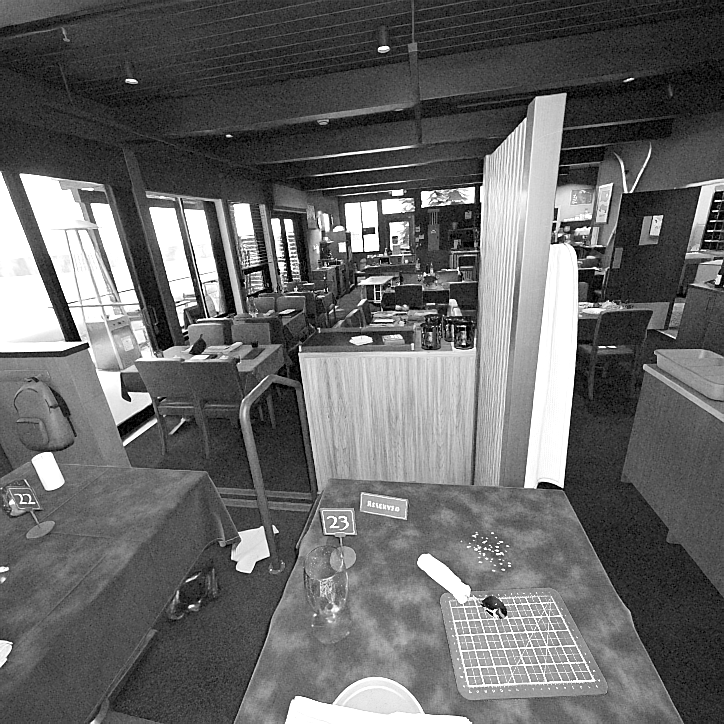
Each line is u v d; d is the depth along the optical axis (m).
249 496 2.382
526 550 0.805
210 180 4.855
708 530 1.730
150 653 1.347
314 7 2.083
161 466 3.072
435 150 5.777
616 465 2.670
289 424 3.598
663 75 3.570
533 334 0.879
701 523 1.774
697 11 2.436
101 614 0.782
